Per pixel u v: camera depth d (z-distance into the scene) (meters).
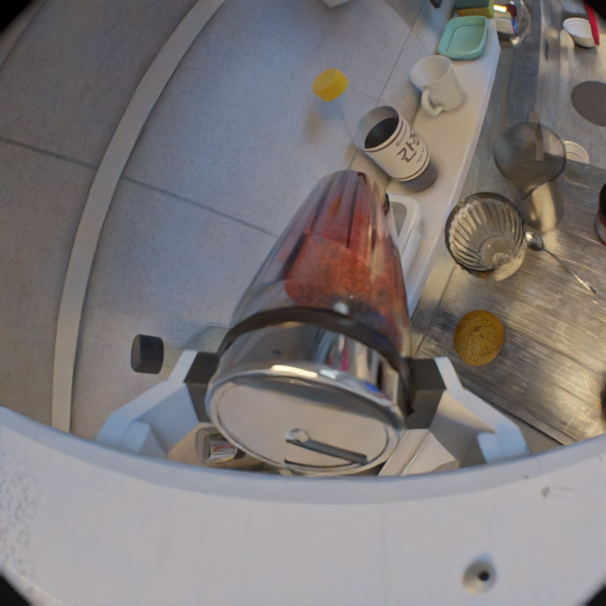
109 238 0.233
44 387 0.227
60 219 0.197
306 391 0.064
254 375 0.063
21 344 0.201
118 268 0.248
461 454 0.076
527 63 0.352
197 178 0.264
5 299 0.181
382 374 0.066
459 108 0.350
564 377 0.294
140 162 0.224
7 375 0.196
